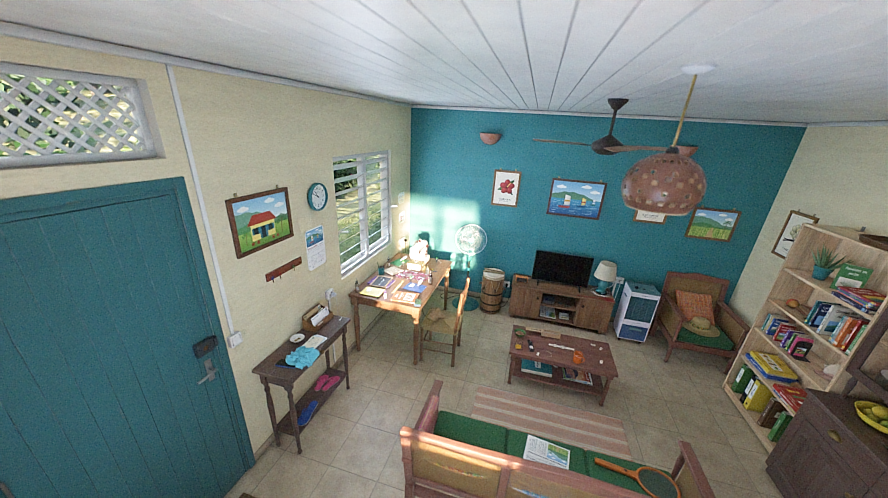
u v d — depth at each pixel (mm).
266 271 2269
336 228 3023
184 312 1748
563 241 4354
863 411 2094
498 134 4016
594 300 4076
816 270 2686
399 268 4057
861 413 2031
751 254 3800
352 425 2787
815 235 2762
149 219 1519
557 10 652
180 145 1601
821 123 3089
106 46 1260
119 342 1478
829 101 1688
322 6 713
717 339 3609
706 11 611
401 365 3508
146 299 1559
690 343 3682
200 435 1958
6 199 1088
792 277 2918
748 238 3768
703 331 3699
